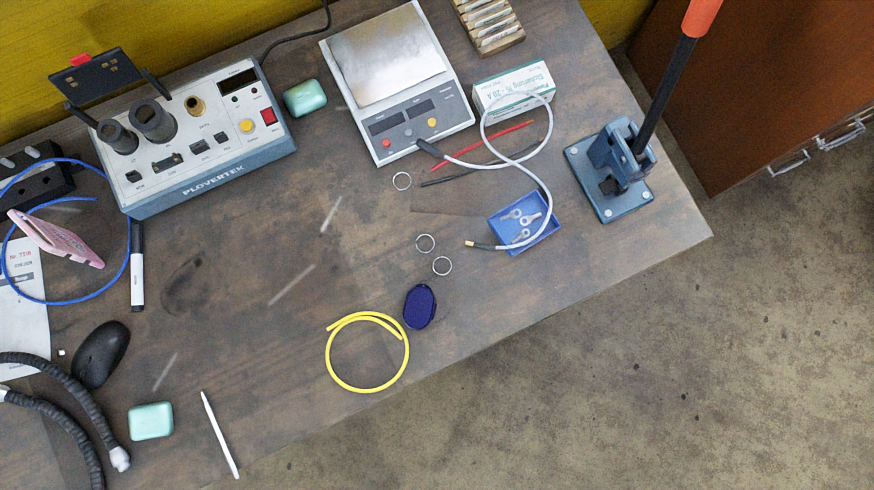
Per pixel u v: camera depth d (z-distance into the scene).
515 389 1.810
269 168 1.037
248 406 0.966
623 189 0.992
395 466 1.770
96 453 0.945
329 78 1.067
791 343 1.835
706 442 1.783
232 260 1.008
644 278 1.870
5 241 1.007
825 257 1.882
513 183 1.032
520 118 1.053
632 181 0.921
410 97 1.013
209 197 1.028
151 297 0.997
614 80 1.066
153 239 1.014
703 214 1.907
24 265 1.005
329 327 0.983
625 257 1.009
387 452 1.777
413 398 1.805
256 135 0.977
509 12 1.065
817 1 1.228
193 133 0.977
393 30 1.024
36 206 1.019
